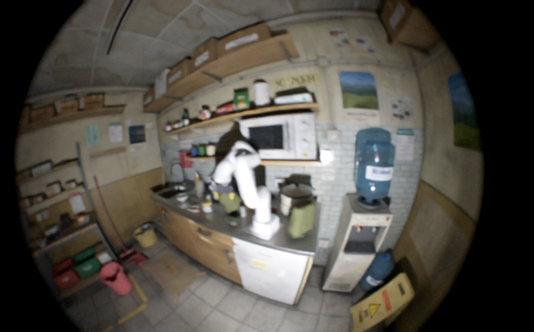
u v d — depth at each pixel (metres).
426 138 0.427
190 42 0.990
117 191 1.433
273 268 0.738
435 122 0.297
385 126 0.645
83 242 0.787
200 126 1.285
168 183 2.241
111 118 1.264
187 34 0.845
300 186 0.921
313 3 0.478
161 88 1.306
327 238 1.078
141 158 1.803
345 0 0.323
